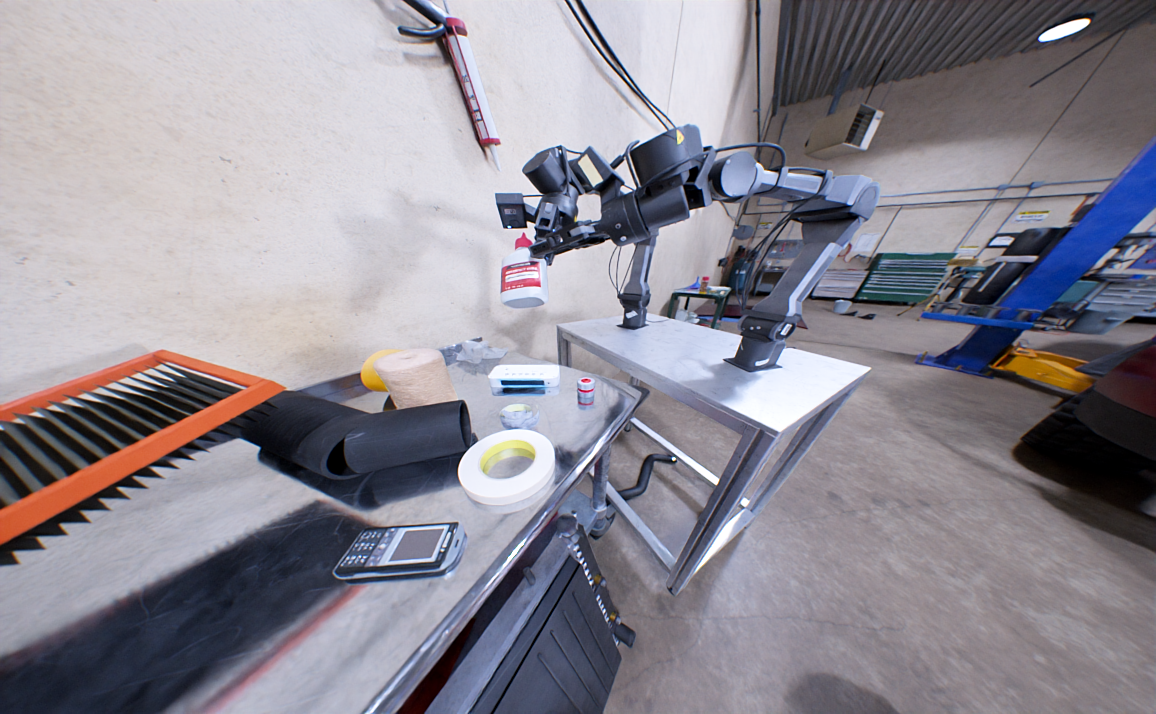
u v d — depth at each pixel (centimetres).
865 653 67.5
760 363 54.3
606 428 45.0
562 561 46.4
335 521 29.0
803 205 41.6
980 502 109.7
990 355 224.3
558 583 44.0
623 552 90.1
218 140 38.6
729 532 83.0
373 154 53.2
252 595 22.7
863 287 567.4
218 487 33.1
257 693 17.6
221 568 24.6
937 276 506.3
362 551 24.6
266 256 45.7
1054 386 210.5
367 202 54.7
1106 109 384.6
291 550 26.1
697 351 65.6
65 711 16.9
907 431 154.3
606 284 157.5
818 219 44.4
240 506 30.6
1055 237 191.5
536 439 39.4
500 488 31.1
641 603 76.9
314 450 30.6
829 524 100.1
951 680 63.3
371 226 56.5
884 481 119.6
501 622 38.0
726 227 510.4
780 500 109.8
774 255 661.4
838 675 63.9
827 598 78.3
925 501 109.9
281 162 44.0
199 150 37.6
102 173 32.8
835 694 61.1
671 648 68.1
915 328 381.8
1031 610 76.0
